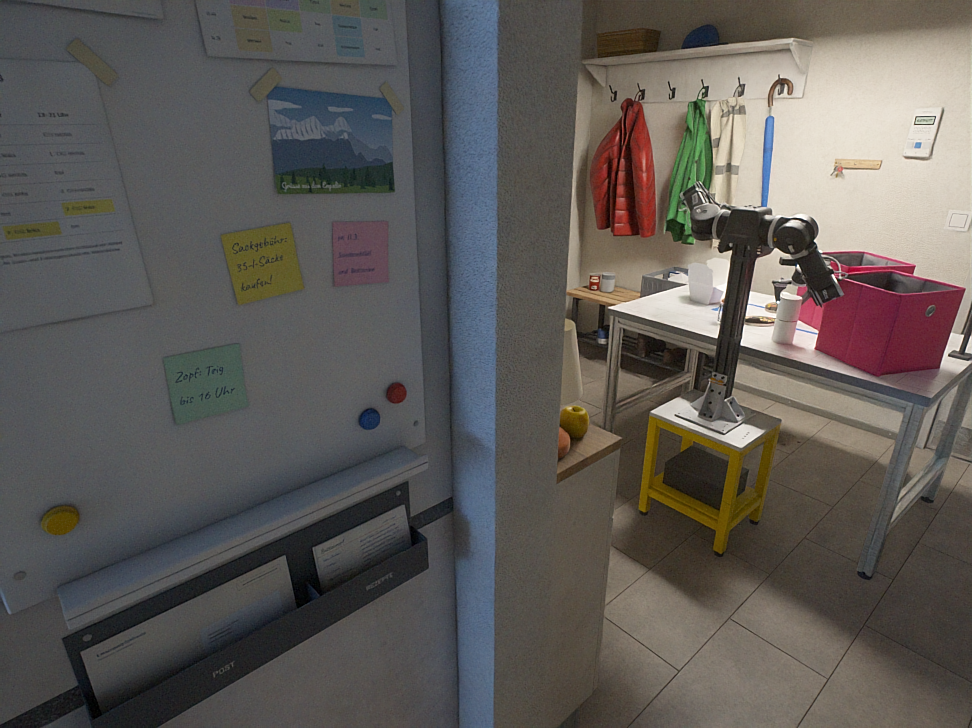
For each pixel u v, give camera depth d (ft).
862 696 5.374
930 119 8.324
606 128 12.397
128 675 2.185
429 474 3.012
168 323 1.928
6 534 1.793
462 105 2.362
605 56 11.205
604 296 12.434
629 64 11.569
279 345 2.211
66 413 1.807
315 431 2.427
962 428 9.041
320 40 1.989
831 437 9.832
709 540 7.372
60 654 2.040
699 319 8.116
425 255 2.598
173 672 2.292
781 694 5.386
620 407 9.340
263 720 2.737
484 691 3.504
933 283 6.458
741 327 6.791
